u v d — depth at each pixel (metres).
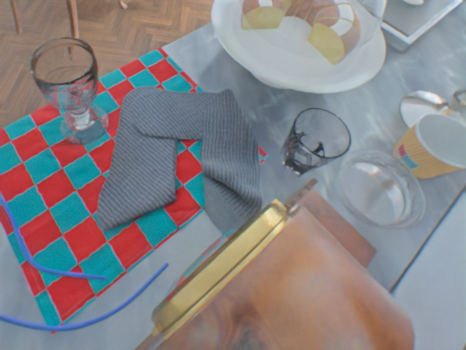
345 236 0.411
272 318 0.209
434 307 0.340
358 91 0.622
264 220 0.268
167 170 0.490
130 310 0.392
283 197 0.488
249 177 0.489
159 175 0.484
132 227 0.448
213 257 0.246
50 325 0.378
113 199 0.458
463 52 0.707
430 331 0.316
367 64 0.528
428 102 0.585
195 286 0.240
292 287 0.219
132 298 0.396
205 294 0.239
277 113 0.579
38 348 0.366
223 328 0.212
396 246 0.457
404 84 0.640
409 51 0.698
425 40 0.723
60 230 0.439
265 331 0.206
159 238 0.442
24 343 0.368
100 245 0.431
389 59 0.679
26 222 0.443
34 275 0.406
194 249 0.437
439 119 0.506
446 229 0.459
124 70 0.609
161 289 0.407
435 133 0.524
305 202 0.432
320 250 0.246
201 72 0.624
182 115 0.549
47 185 0.475
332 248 0.255
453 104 0.539
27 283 0.402
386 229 0.470
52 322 0.380
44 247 0.426
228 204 0.468
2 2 2.049
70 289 0.400
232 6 0.597
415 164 0.497
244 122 0.543
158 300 0.400
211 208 0.460
